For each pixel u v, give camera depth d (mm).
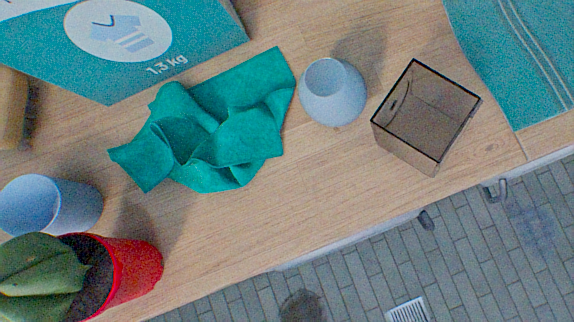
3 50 255
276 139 344
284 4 375
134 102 360
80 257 269
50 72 290
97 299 267
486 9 366
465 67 361
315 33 369
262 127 334
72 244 273
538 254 1209
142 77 343
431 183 343
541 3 367
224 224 339
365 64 363
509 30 362
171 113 347
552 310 1180
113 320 327
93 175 348
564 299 1185
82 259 269
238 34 352
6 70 331
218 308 1194
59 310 240
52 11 246
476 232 1223
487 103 355
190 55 347
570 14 365
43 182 319
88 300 267
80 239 274
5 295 221
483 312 1184
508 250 1213
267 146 339
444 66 362
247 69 361
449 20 366
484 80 354
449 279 1200
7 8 231
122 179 347
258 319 1187
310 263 1214
